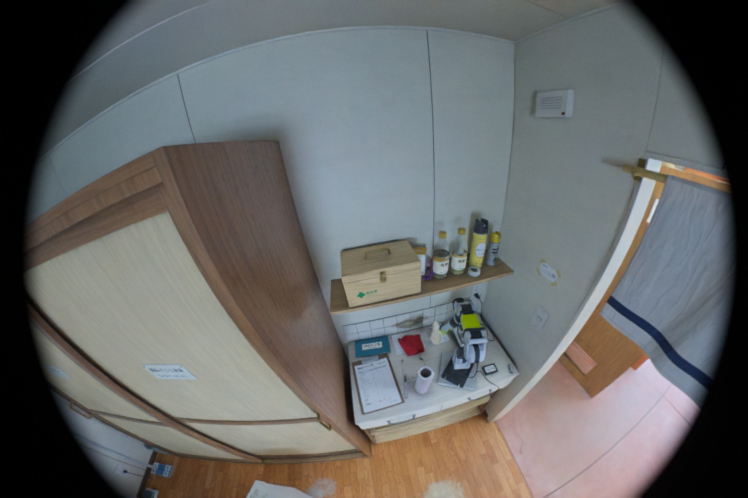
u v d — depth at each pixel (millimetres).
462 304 882
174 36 273
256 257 398
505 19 408
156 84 421
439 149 752
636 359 835
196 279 315
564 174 566
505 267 898
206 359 431
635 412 916
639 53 212
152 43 254
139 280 288
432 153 757
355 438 887
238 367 463
